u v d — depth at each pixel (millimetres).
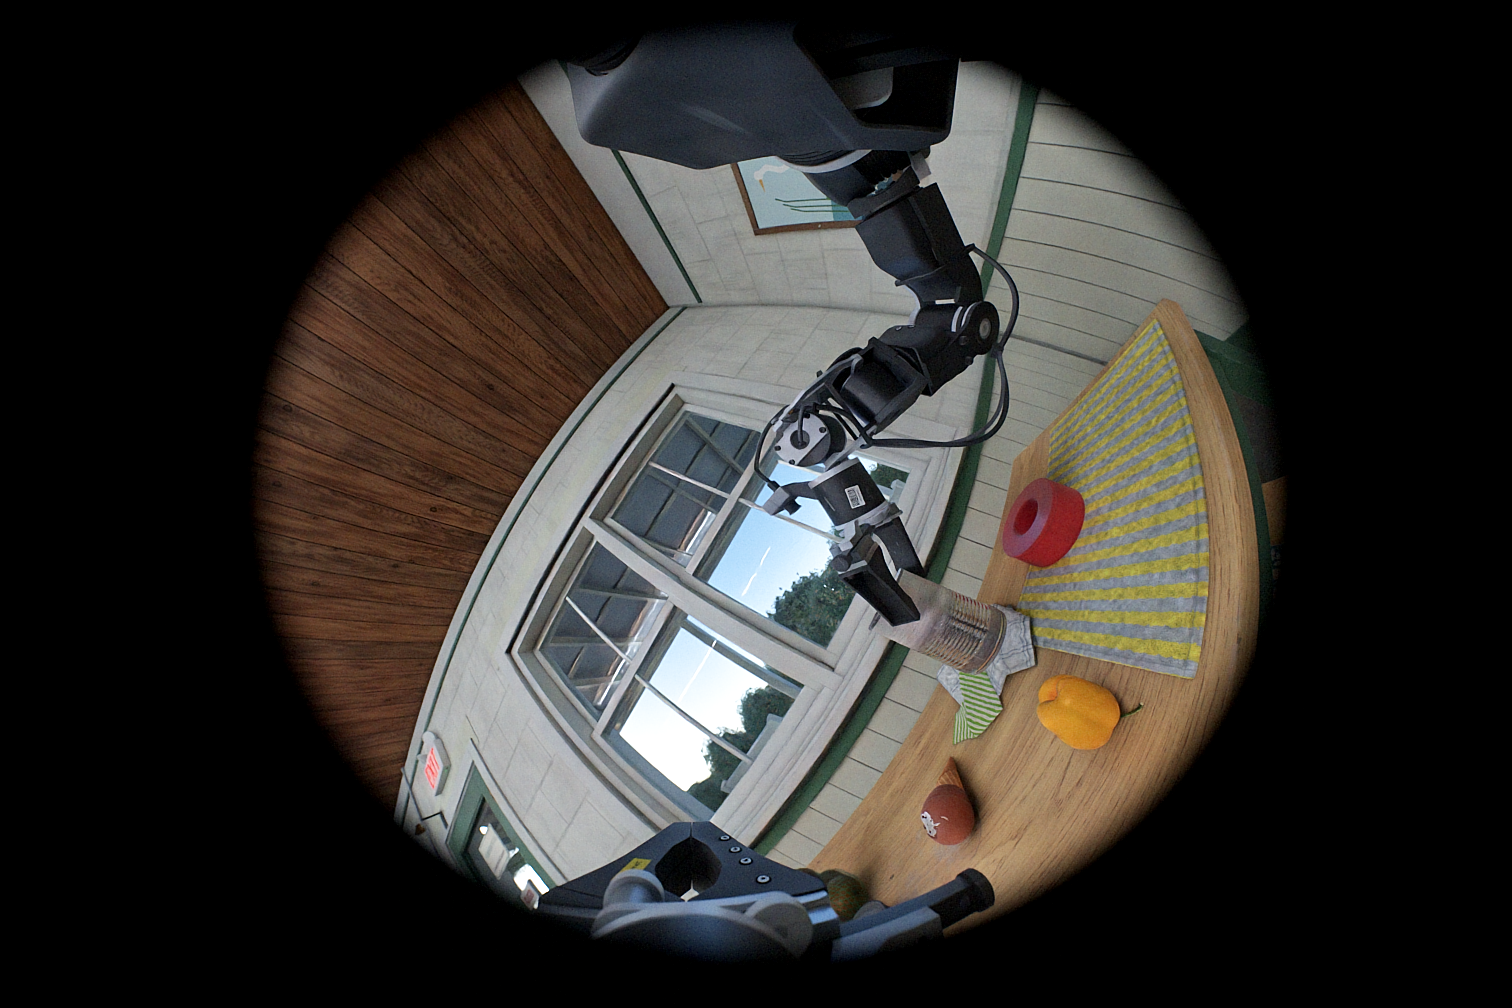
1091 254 440
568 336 1214
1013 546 369
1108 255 408
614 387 1401
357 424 566
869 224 175
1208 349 140
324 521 514
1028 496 377
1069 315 633
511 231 732
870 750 492
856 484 233
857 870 232
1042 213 430
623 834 491
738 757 612
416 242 482
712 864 57
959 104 290
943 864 145
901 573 244
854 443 244
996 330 219
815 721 579
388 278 470
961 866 128
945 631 198
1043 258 536
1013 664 284
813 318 1182
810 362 1056
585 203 894
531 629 951
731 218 901
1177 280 323
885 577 191
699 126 70
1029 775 155
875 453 887
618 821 515
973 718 279
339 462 537
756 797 513
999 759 204
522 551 1097
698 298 1468
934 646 201
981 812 167
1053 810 107
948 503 699
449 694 886
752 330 1260
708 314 1462
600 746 696
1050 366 747
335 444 511
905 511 784
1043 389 725
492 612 1007
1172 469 152
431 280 597
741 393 1065
